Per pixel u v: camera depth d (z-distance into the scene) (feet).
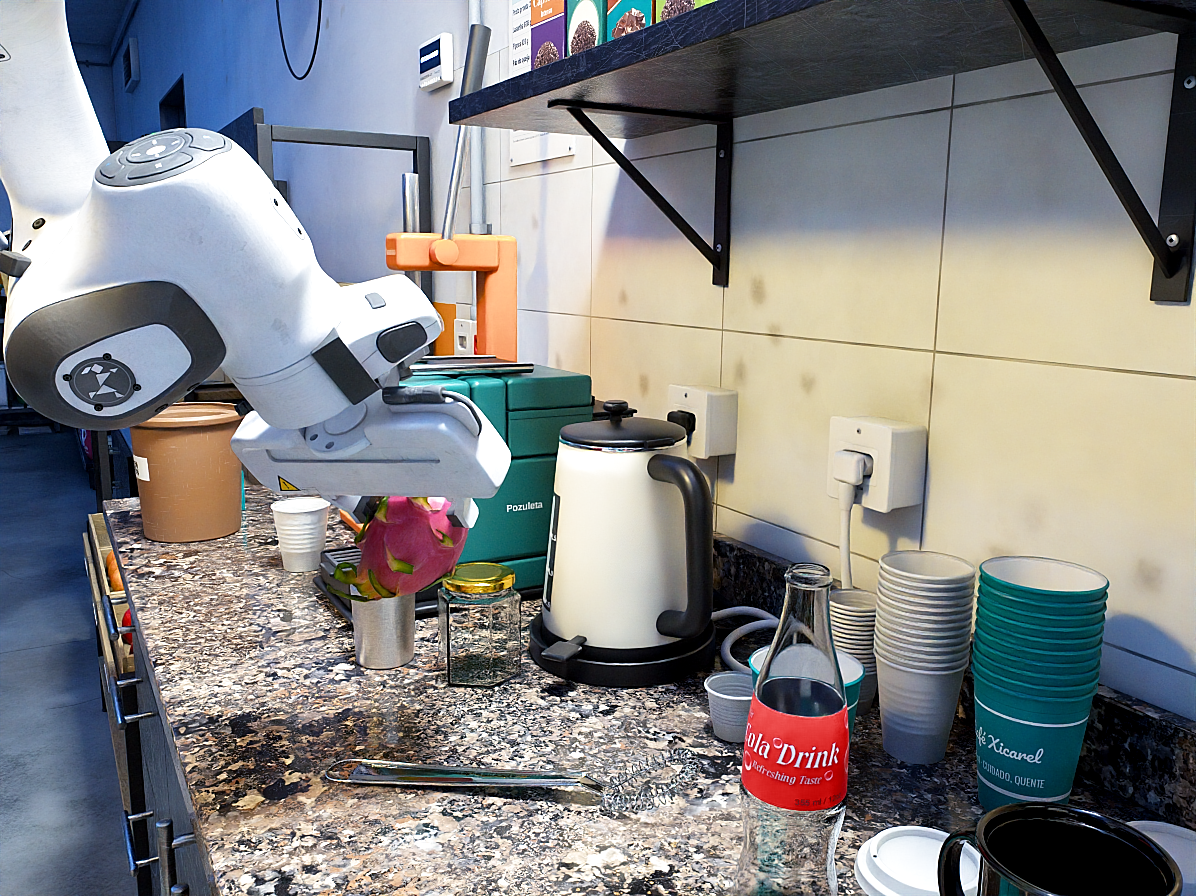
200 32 12.821
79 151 1.888
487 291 4.510
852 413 3.038
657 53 2.416
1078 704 2.085
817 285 3.128
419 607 3.372
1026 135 2.437
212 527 4.304
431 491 2.208
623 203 4.102
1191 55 2.062
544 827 2.141
